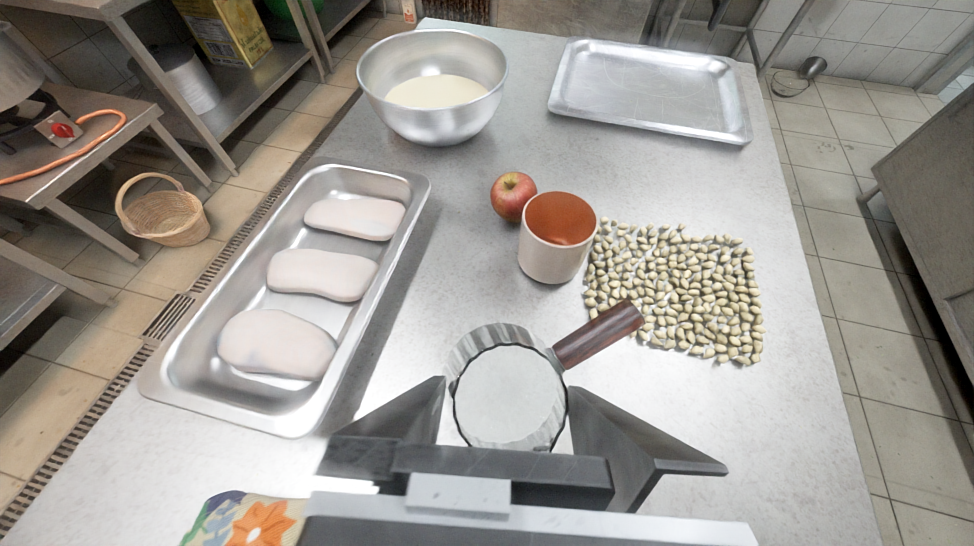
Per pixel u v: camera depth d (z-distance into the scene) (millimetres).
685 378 358
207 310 351
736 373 362
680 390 352
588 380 356
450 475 79
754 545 76
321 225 438
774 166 534
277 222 417
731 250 447
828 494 306
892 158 1515
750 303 406
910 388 1201
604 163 531
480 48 560
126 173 1696
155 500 296
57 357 1212
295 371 337
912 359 1257
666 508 299
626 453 106
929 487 1045
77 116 1256
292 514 270
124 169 1710
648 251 444
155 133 1358
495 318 391
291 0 1769
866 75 2229
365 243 442
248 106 1669
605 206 484
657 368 363
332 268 399
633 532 77
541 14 1716
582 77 657
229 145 1817
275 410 305
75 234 1494
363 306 352
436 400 149
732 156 545
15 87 1064
